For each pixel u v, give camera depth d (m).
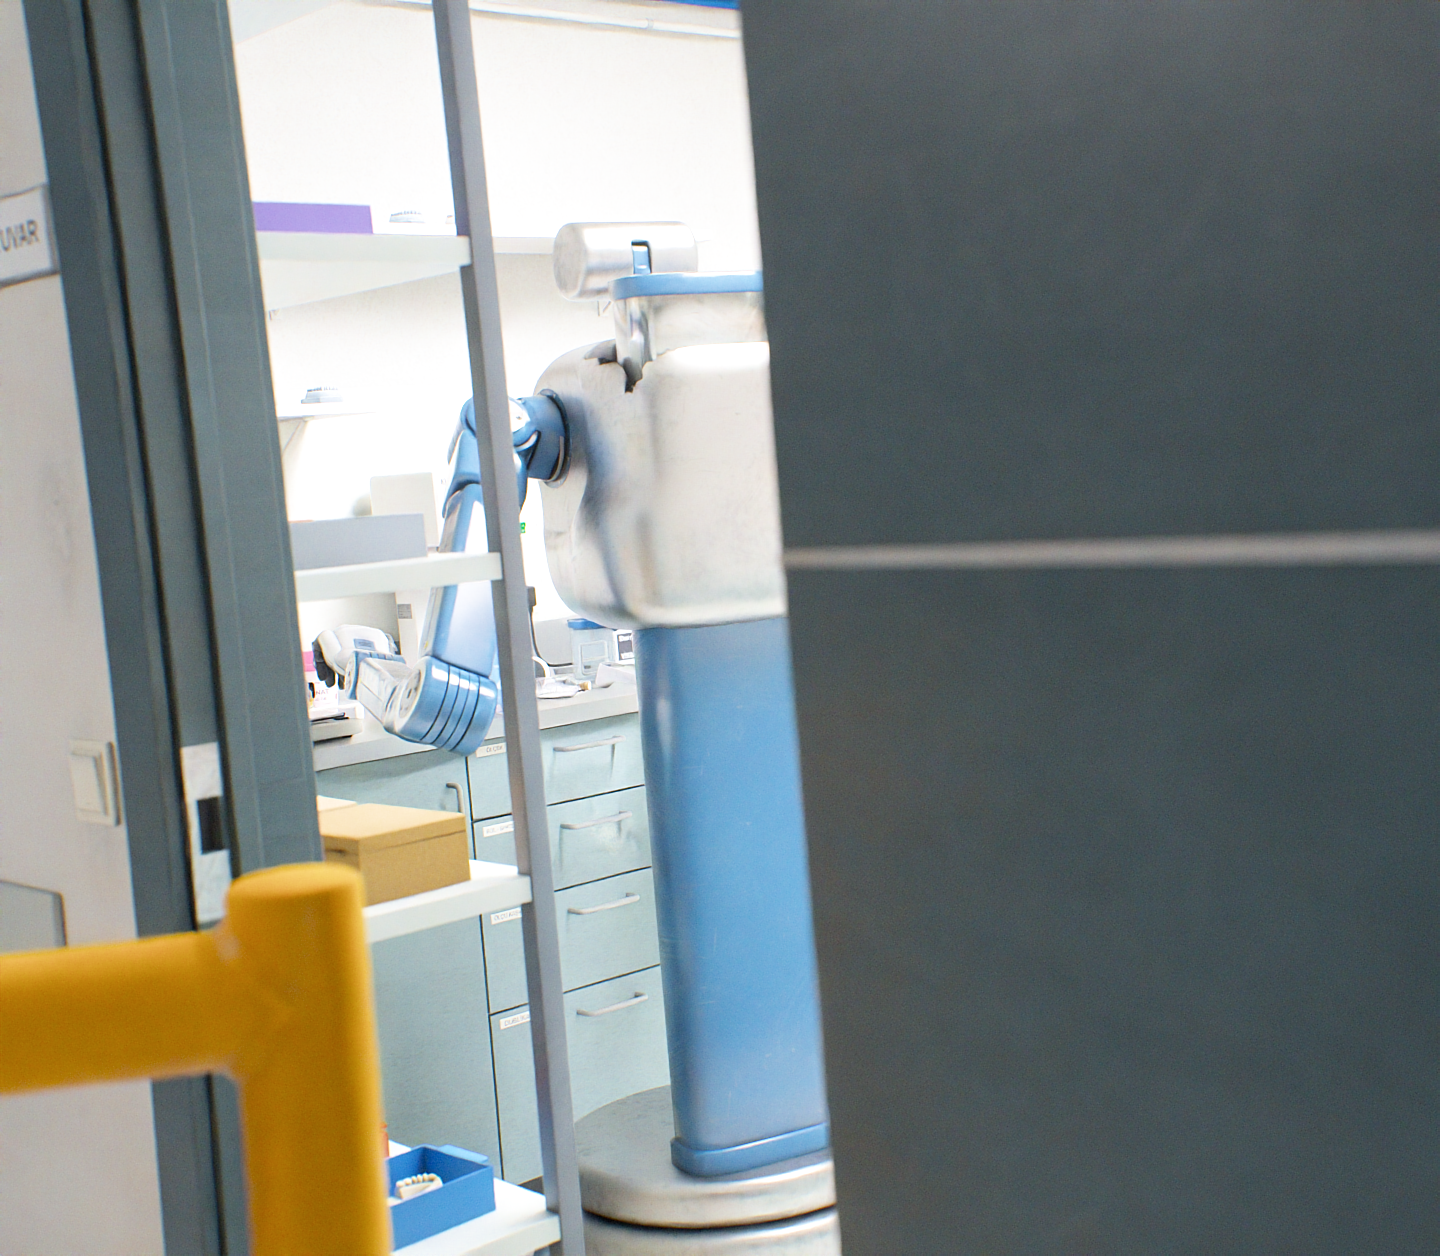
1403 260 0.777
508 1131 3.476
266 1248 1.197
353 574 2.098
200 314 1.849
